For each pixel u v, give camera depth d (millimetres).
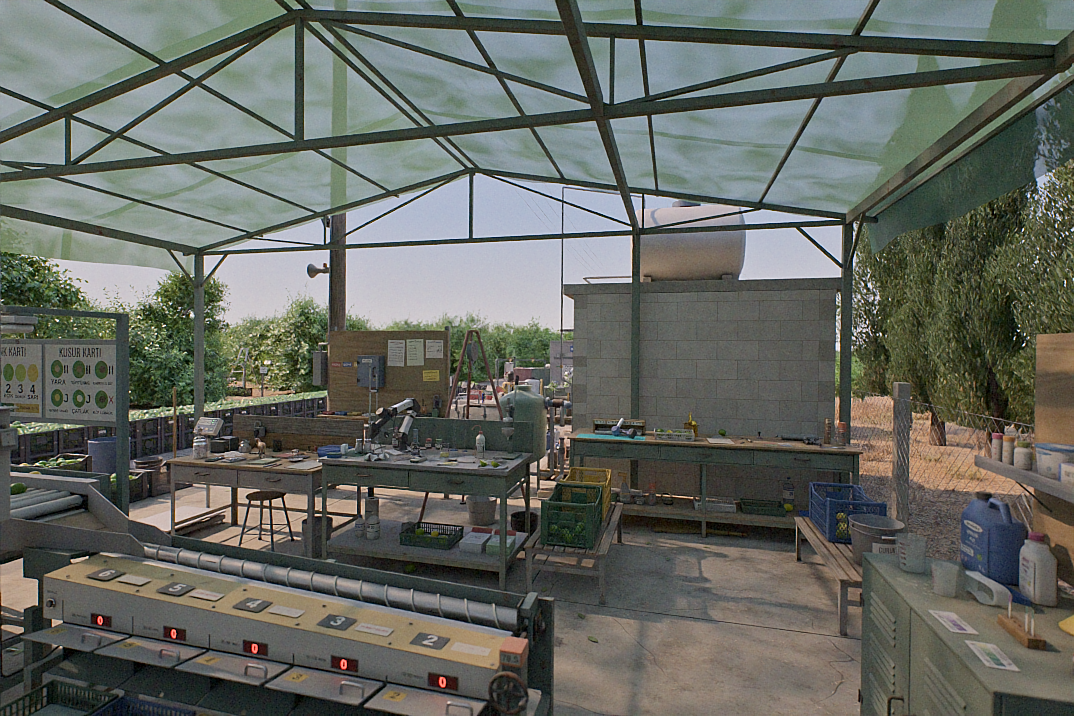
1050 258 6480
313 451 4711
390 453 4220
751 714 2449
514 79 2893
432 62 3623
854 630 3200
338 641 1691
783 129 3620
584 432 5333
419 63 3686
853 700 2554
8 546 2198
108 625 1933
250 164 5009
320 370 7057
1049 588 1706
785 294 5280
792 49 2691
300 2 3160
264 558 2241
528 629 1852
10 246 5216
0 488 1974
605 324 5738
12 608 3389
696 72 3067
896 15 2316
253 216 6310
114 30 3188
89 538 2200
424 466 3780
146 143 4433
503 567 3658
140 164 3547
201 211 5926
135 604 1903
